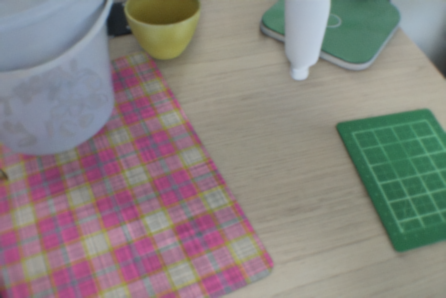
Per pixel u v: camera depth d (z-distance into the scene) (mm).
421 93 621
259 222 493
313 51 595
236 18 735
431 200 503
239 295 440
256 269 455
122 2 762
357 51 655
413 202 502
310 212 500
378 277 448
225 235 481
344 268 456
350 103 608
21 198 511
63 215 497
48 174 534
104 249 470
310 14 556
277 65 658
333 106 604
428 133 568
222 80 638
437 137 564
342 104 606
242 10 750
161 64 662
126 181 527
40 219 493
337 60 651
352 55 649
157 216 496
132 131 576
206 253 468
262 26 698
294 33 587
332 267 457
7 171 537
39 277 448
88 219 494
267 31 693
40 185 523
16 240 475
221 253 467
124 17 732
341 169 537
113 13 741
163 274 453
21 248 469
